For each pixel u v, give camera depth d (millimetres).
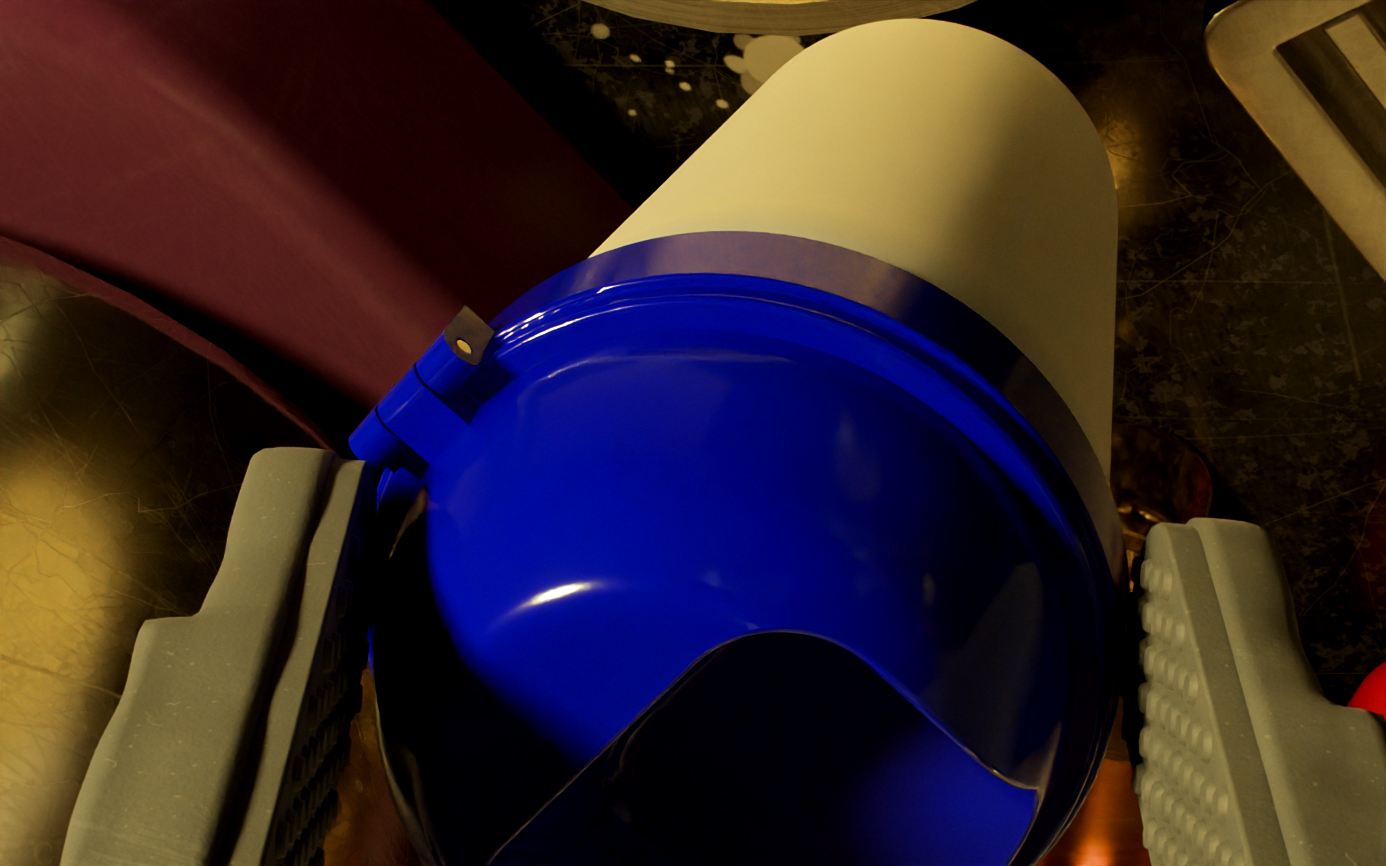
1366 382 558
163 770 207
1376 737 224
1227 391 566
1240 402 568
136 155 451
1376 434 568
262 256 464
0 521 412
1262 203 528
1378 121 502
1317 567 601
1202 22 498
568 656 235
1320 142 494
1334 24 474
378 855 453
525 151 507
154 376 442
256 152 452
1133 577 262
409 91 486
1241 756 221
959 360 253
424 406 258
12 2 435
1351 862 208
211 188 454
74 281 444
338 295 467
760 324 252
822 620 232
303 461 249
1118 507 564
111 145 450
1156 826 245
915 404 250
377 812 454
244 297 472
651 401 244
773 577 232
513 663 237
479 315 479
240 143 450
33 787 392
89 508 422
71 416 429
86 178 457
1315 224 529
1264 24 477
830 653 255
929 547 239
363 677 456
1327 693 632
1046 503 253
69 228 467
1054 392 265
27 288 438
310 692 220
